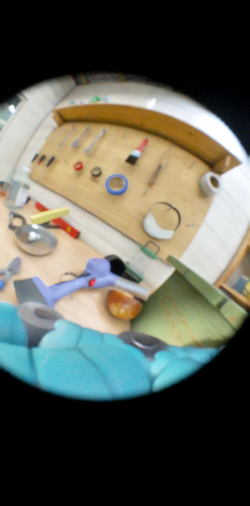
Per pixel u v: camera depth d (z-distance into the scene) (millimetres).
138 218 428
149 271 460
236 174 198
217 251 319
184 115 226
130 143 377
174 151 313
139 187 406
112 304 182
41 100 340
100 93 342
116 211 456
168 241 396
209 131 197
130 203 431
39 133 590
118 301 179
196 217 335
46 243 305
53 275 221
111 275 252
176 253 388
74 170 496
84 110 325
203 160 268
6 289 114
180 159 312
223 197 271
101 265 230
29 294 88
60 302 166
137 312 161
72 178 506
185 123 169
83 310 177
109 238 506
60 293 137
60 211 433
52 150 531
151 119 247
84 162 470
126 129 363
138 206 421
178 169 328
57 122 436
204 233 343
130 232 448
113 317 193
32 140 628
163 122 230
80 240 534
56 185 546
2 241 191
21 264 184
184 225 362
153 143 339
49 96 344
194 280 97
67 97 432
